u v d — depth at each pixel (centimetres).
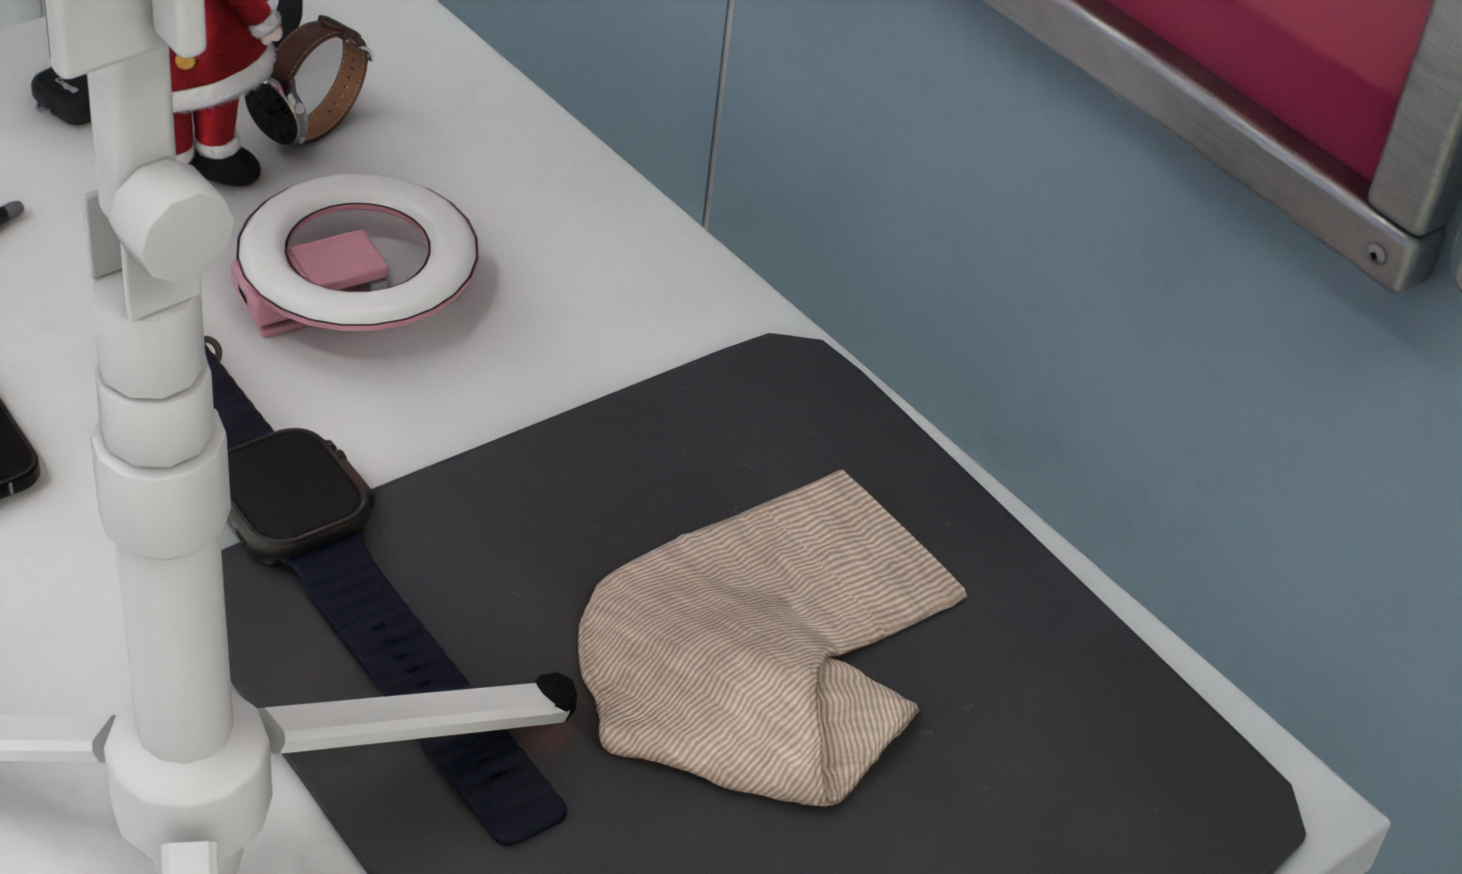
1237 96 73.1
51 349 83.3
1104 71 76.0
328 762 71.0
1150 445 83.8
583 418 82.8
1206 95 73.1
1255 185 72.7
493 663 74.4
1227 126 72.7
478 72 97.7
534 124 95.5
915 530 80.4
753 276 89.9
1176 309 80.1
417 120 94.9
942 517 81.0
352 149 93.2
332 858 69.0
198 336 52.9
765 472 81.7
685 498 80.4
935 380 92.3
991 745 73.9
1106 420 85.2
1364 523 76.9
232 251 88.1
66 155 91.3
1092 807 72.5
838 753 72.1
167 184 48.7
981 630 77.4
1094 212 81.5
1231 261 77.2
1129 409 84.0
